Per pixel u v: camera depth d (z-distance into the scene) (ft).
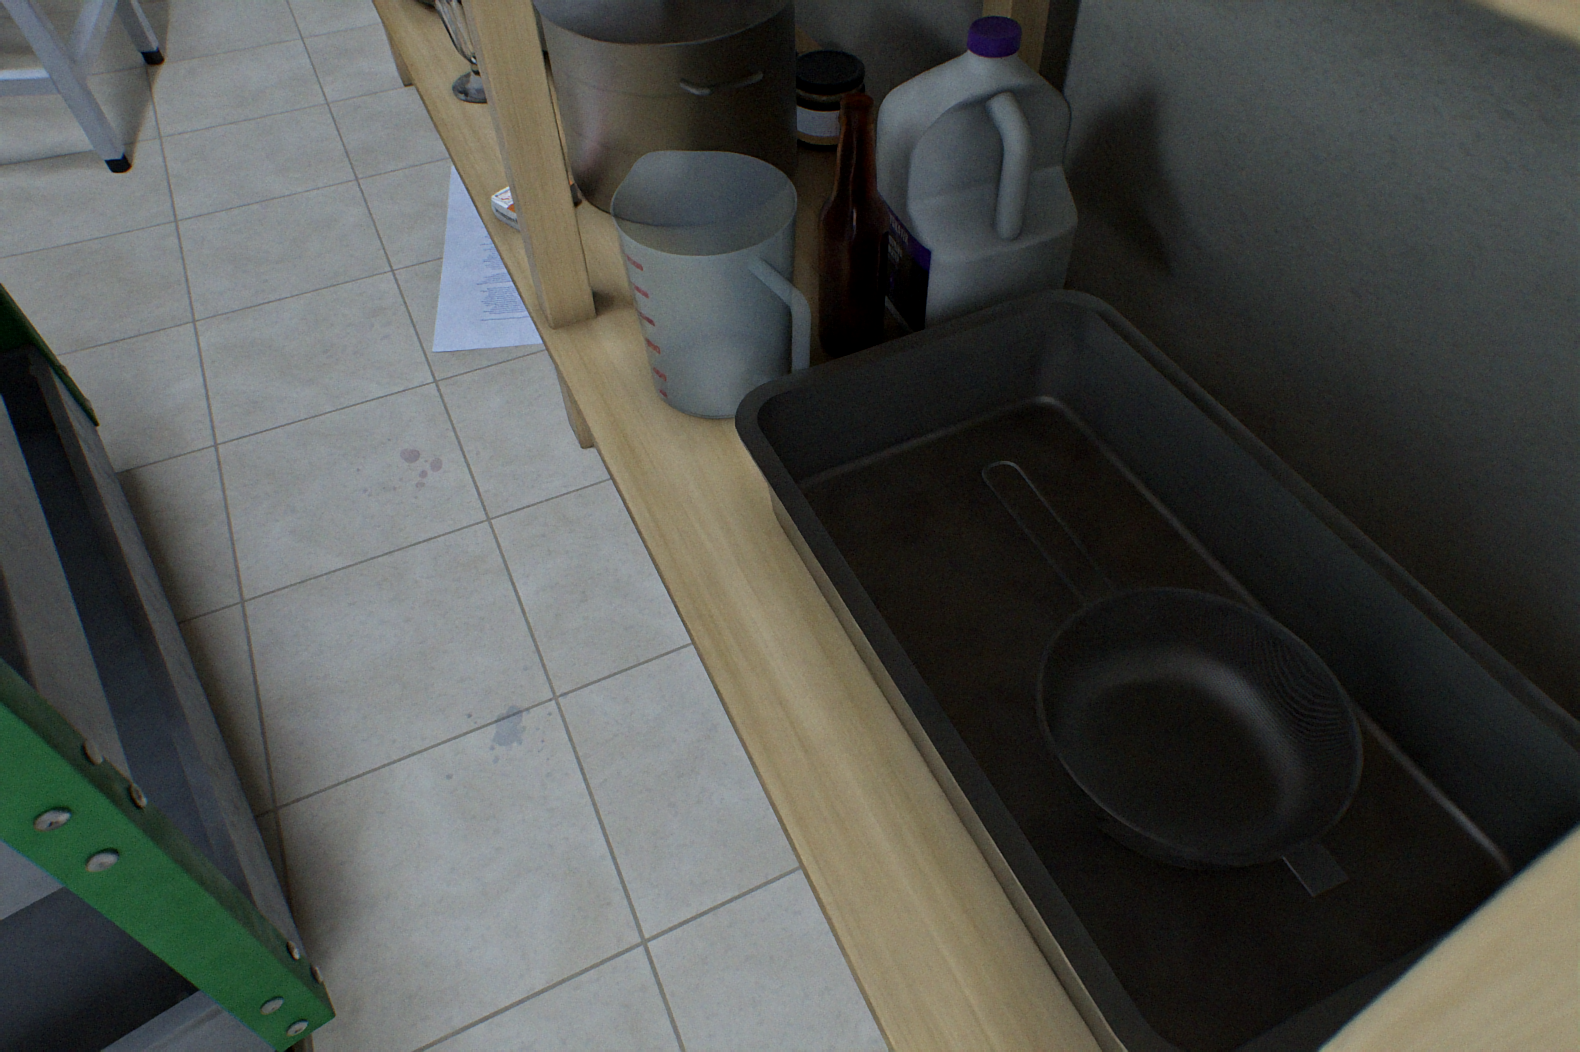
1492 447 2.597
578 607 3.279
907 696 2.058
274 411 3.889
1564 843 0.513
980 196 3.034
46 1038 2.291
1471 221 2.458
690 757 2.933
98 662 2.893
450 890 2.710
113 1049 2.001
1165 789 2.272
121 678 2.857
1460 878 2.143
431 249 4.532
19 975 2.374
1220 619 2.340
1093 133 3.540
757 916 2.647
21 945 2.414
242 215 4.716
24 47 5.709
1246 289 3.145
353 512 3.558
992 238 2.987
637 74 3.296
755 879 2.707
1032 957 2.058
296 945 2.329
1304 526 2.375
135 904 1.732
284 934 2.271
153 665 2.542
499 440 3.770
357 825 2.831
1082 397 2.963
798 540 2.628
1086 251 3.778
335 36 5.819
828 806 2.265
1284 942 2.065
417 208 4.735
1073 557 2.687
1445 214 2.508
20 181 4.897
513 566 3.392
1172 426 2.667
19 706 1.424
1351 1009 1.683
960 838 2.214
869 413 2.818
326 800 2.880
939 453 2.939
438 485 3.632
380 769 2.935
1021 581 2.640
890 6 4.462
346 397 3.932
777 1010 2.505
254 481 3.661
